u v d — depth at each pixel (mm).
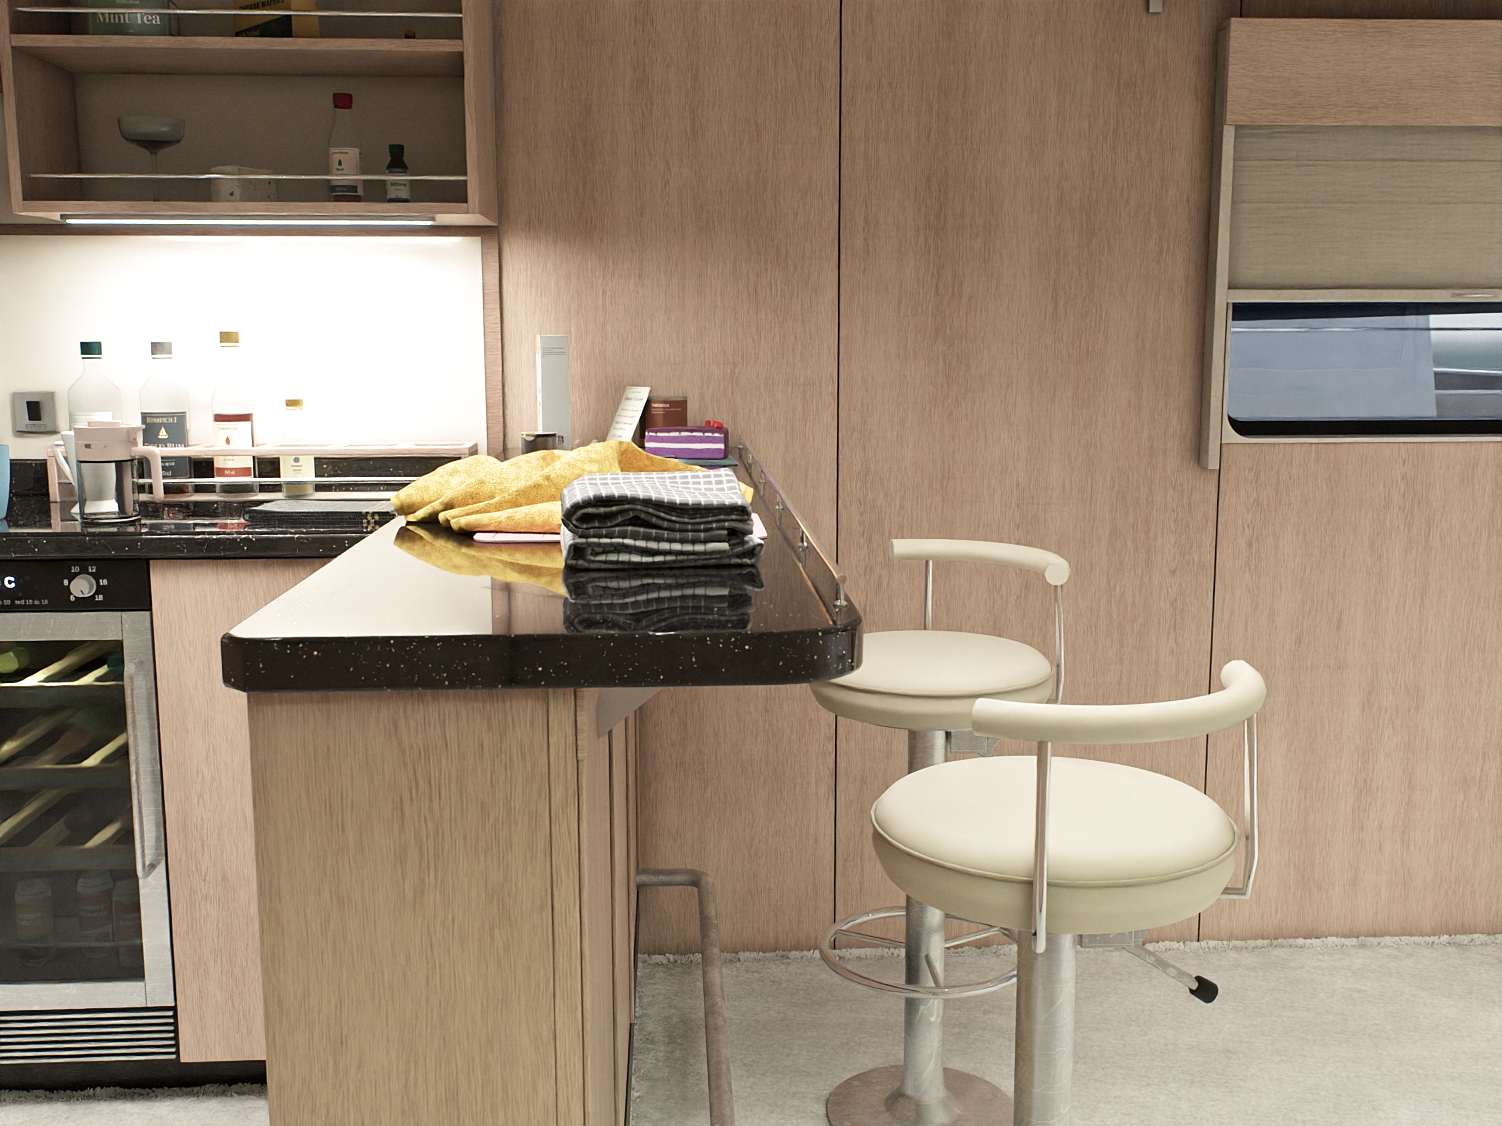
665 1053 2549
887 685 2087
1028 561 2285
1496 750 2976
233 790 2295
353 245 2696
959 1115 2323
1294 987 2803
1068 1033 1546
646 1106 2375
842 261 2759
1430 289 2792
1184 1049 2561
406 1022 1119
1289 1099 2395
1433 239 2795
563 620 1103
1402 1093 2414
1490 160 2783
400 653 1047
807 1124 2320
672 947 2941
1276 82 2692
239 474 2642
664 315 2756
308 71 2597
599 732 1414
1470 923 3029
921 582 2859
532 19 2665
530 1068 1130
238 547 2218
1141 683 2914
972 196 2755
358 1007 1115
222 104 2643
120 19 2480
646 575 1307
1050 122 2743
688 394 2780
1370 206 2779
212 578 2245
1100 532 2864
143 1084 2431
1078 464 2842
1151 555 2877
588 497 1320
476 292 2720
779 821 2915
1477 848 3005
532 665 1053
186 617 2251
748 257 2749
